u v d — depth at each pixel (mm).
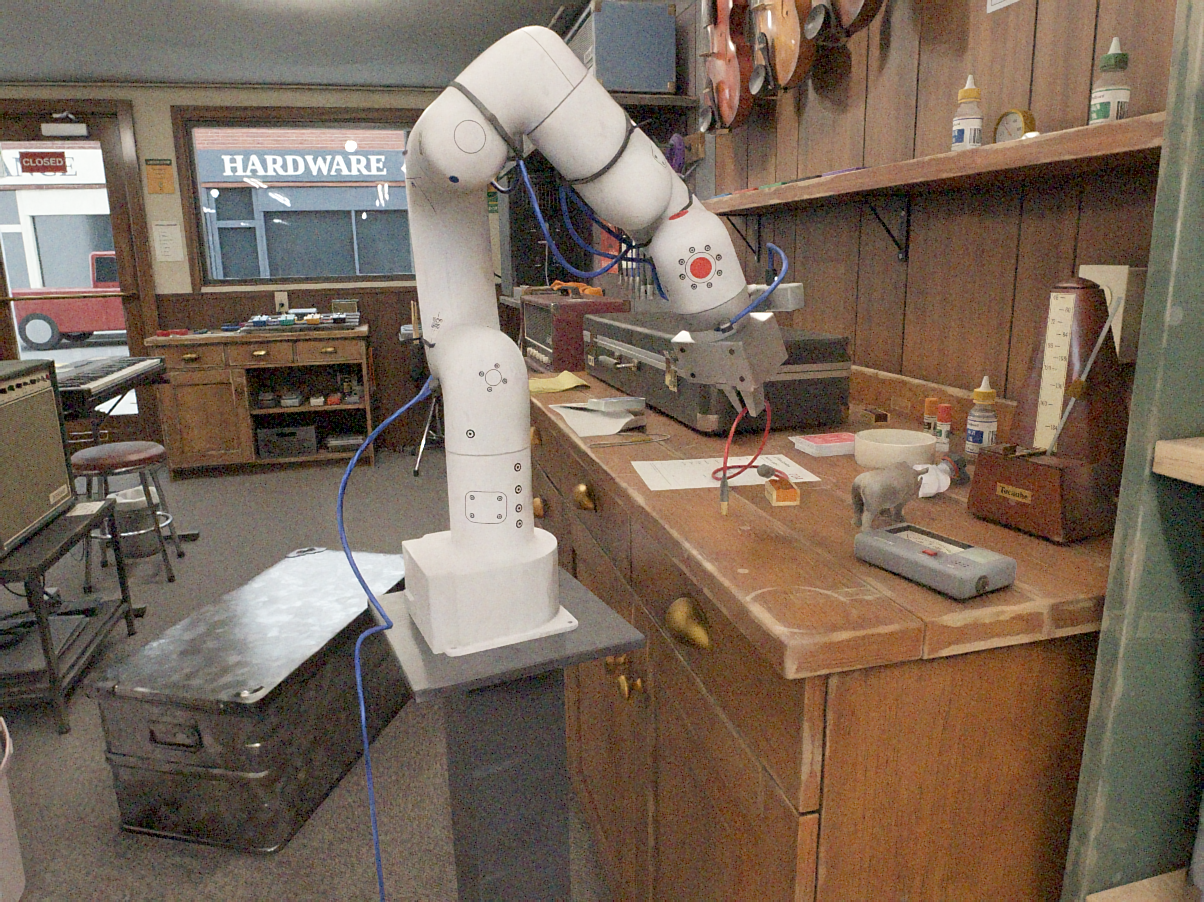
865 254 1473
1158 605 563
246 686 1584
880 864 675
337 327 4487
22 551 2041
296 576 2147
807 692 620
